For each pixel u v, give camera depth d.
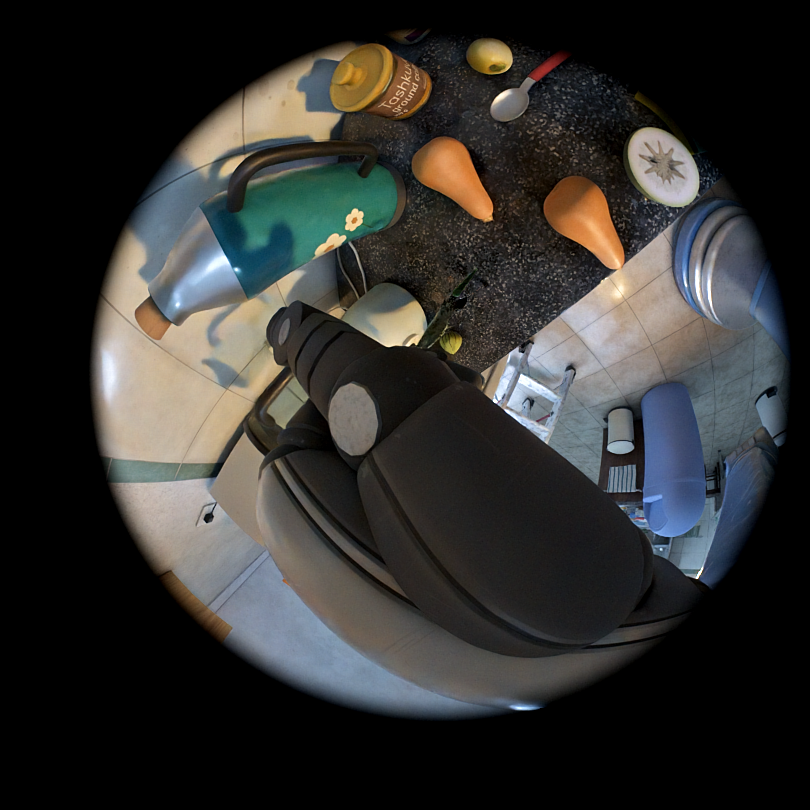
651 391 0.830
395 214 0.203
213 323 0.160
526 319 0.271
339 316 0.576
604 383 1.095
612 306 0.714
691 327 0.412
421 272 0.296
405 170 0.154
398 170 0.156
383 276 0.342
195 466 0.165
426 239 0.240
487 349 0.369
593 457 1.919
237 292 0.092
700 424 0.584
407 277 0.319
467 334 0.365
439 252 0.251
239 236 0.062
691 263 0.210
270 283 0.126
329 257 0.349
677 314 0.451
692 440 0.398
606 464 1.165
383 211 0.179
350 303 0.475
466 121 0.078
